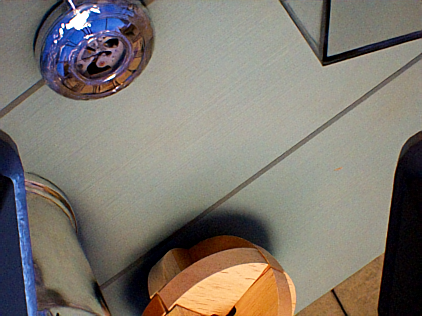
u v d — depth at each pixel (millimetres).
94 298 439
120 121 469
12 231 99
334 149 537
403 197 101
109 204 502
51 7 415
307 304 621
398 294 102
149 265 543
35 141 458
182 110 479
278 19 464
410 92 530
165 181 506
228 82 478
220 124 494
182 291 494
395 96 528
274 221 557
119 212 508
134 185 499
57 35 409
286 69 487
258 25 462
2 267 96
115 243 522
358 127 533
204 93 477
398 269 102
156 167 497
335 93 510
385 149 553
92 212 501
